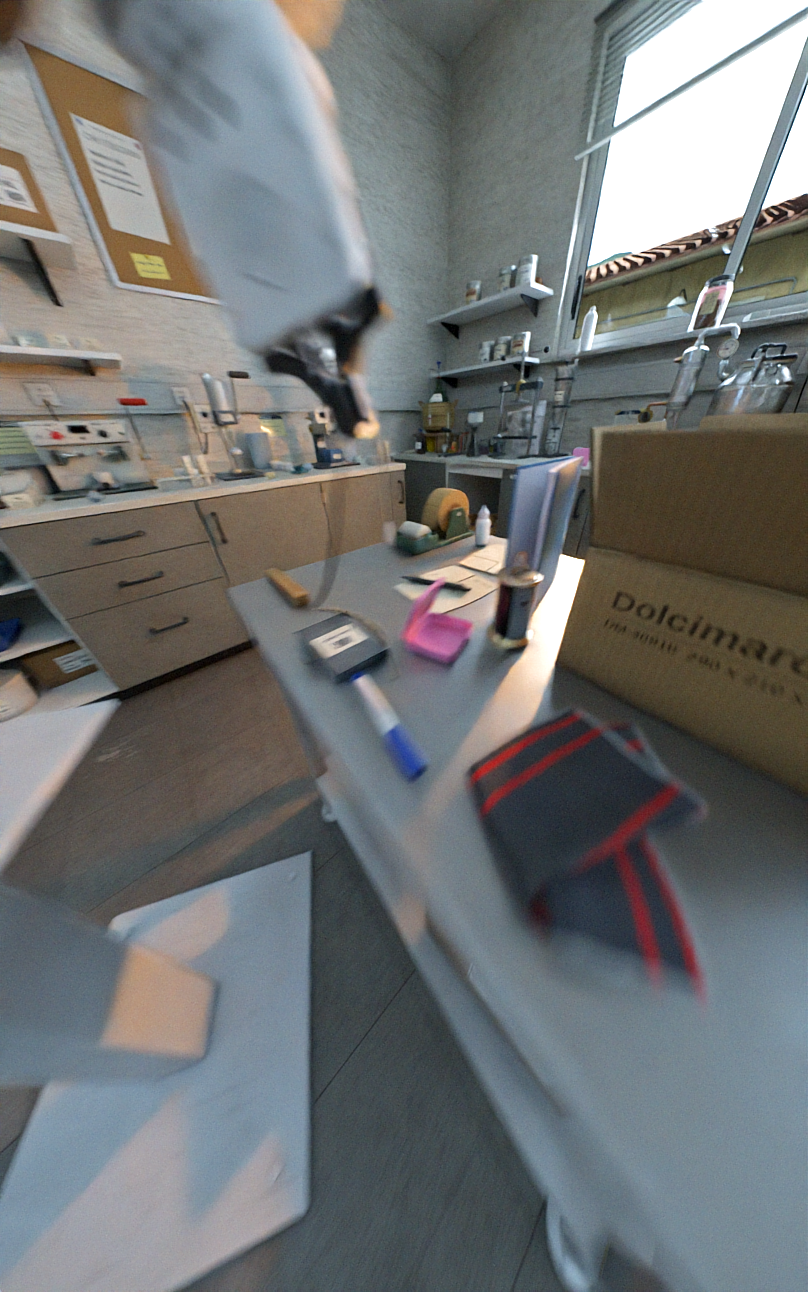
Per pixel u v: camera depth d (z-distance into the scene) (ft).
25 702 4.170
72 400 4.579
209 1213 1.616
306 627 1.388
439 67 5.968
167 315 4.951
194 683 5.078
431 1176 1.695
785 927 0.570
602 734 0.894
